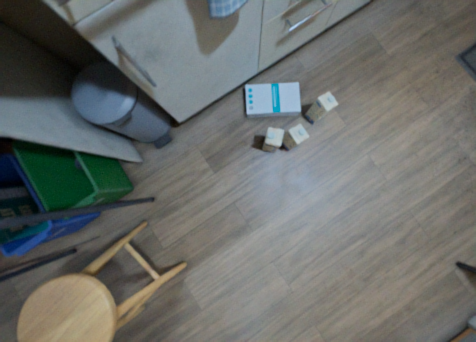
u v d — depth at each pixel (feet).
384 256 3.361
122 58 1.563
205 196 3.464
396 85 3.615
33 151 2.794
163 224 3.427
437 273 3.333
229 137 3.550
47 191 2.638
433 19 3.719
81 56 3.205
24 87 1.979
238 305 3.308
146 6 1.335
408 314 3.281
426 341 3.244
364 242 3.383
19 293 3.343
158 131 3.257
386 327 3.266
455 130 3.538
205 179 3.489
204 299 3.319
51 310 1.924
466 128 3.540
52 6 1.063
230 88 3.052
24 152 2.667
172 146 3.542
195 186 3.479
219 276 3.349
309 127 3.557
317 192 3.459
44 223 2.974
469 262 3.345
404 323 3.269
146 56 1.676
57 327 1.912
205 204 3.452
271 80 3.636
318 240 3.390
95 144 2.493
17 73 2.009
